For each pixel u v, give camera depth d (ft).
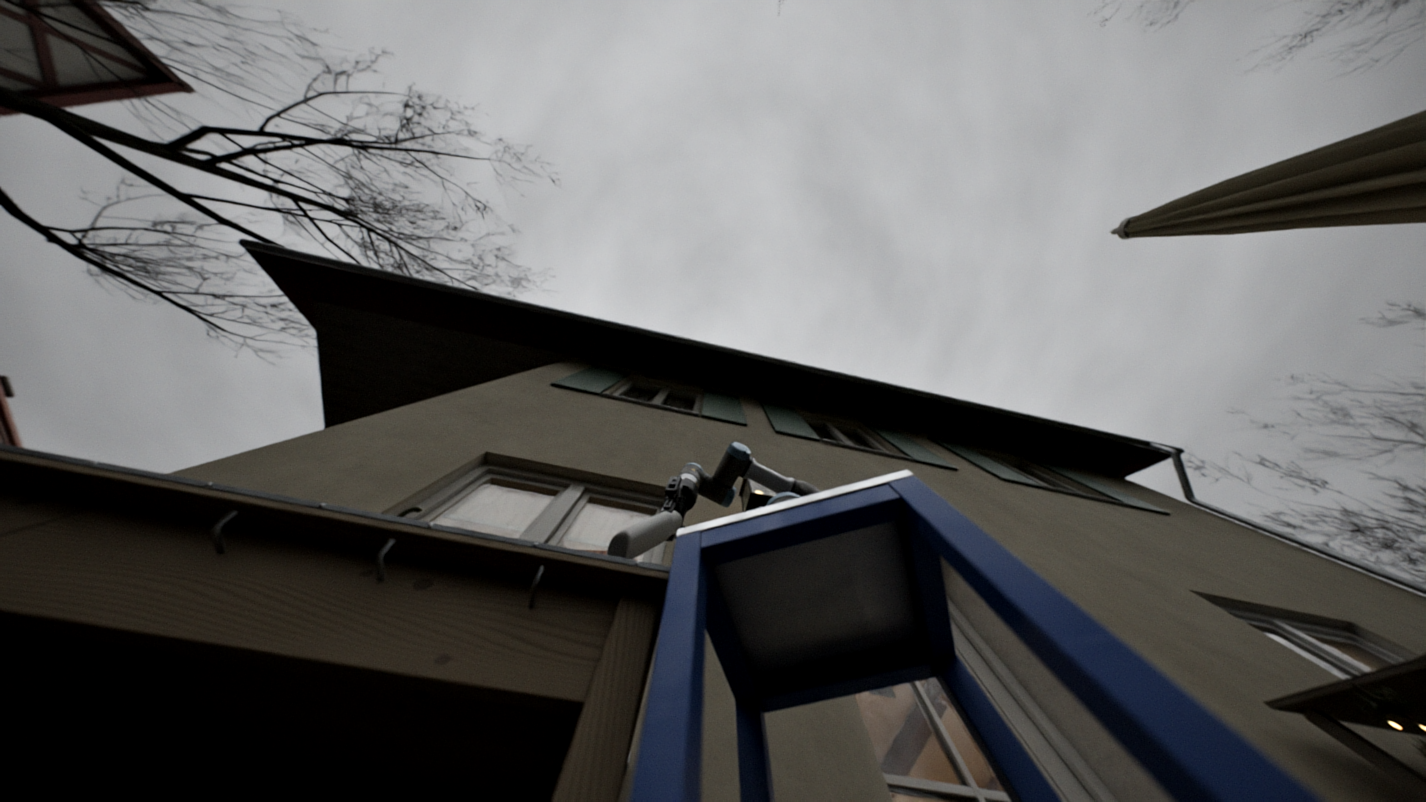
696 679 0.891
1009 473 12.025
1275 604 6.941
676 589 1.158
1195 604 6.229
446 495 4.945
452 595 1.267
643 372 15.525
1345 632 6.899
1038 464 14.862
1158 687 0.592
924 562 1.355
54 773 1.302
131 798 1.564
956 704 1.367
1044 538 7.578
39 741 1.252
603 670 1.102
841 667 1.590
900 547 1.467
